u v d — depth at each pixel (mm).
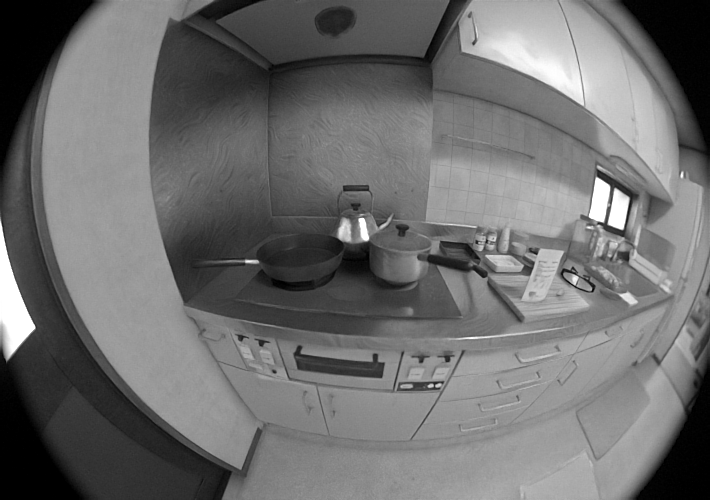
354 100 741
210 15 212
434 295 531
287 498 473
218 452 442
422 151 809
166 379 340
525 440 610
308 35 443
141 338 290
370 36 465
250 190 770
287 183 919
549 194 786
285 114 781
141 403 228
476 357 439
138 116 214
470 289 568
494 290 557
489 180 818
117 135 179
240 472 503
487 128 719
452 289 570
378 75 681
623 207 725
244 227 758
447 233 935
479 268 556
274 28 366
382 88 707
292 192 935
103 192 185
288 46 498
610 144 406
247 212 769
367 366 413
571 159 674
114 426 152
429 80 665
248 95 600
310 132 814
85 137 100
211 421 469
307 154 857
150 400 264
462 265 358
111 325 211
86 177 134
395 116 757
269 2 234
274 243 655
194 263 410
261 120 743
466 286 584
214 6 182
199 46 274
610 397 507
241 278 601
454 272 666
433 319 455
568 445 435
